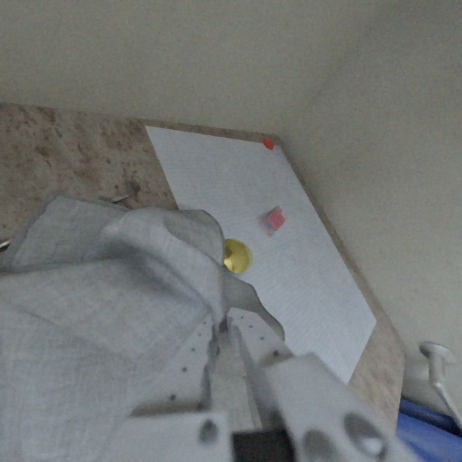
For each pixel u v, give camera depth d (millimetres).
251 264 215
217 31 168
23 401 86
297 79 272
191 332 101
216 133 279
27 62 131
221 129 290
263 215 263
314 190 386
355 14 218
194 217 162
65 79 150
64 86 153
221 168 253
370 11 224
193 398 51
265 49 206
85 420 93
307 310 236
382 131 278
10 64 129
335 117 317
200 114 248
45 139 150
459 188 240
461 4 199
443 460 292
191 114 241
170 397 52
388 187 294
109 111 189
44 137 150
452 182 243
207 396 63
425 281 297
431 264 285
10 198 124
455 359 297
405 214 289
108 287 90
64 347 98
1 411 91
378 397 244
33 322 96
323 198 377
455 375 307
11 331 92
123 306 90
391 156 280
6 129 138
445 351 302
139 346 94
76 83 155
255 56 208
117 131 189
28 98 150
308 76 277
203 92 219
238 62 205
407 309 328
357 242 355
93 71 153
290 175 355
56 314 81
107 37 139
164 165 203
